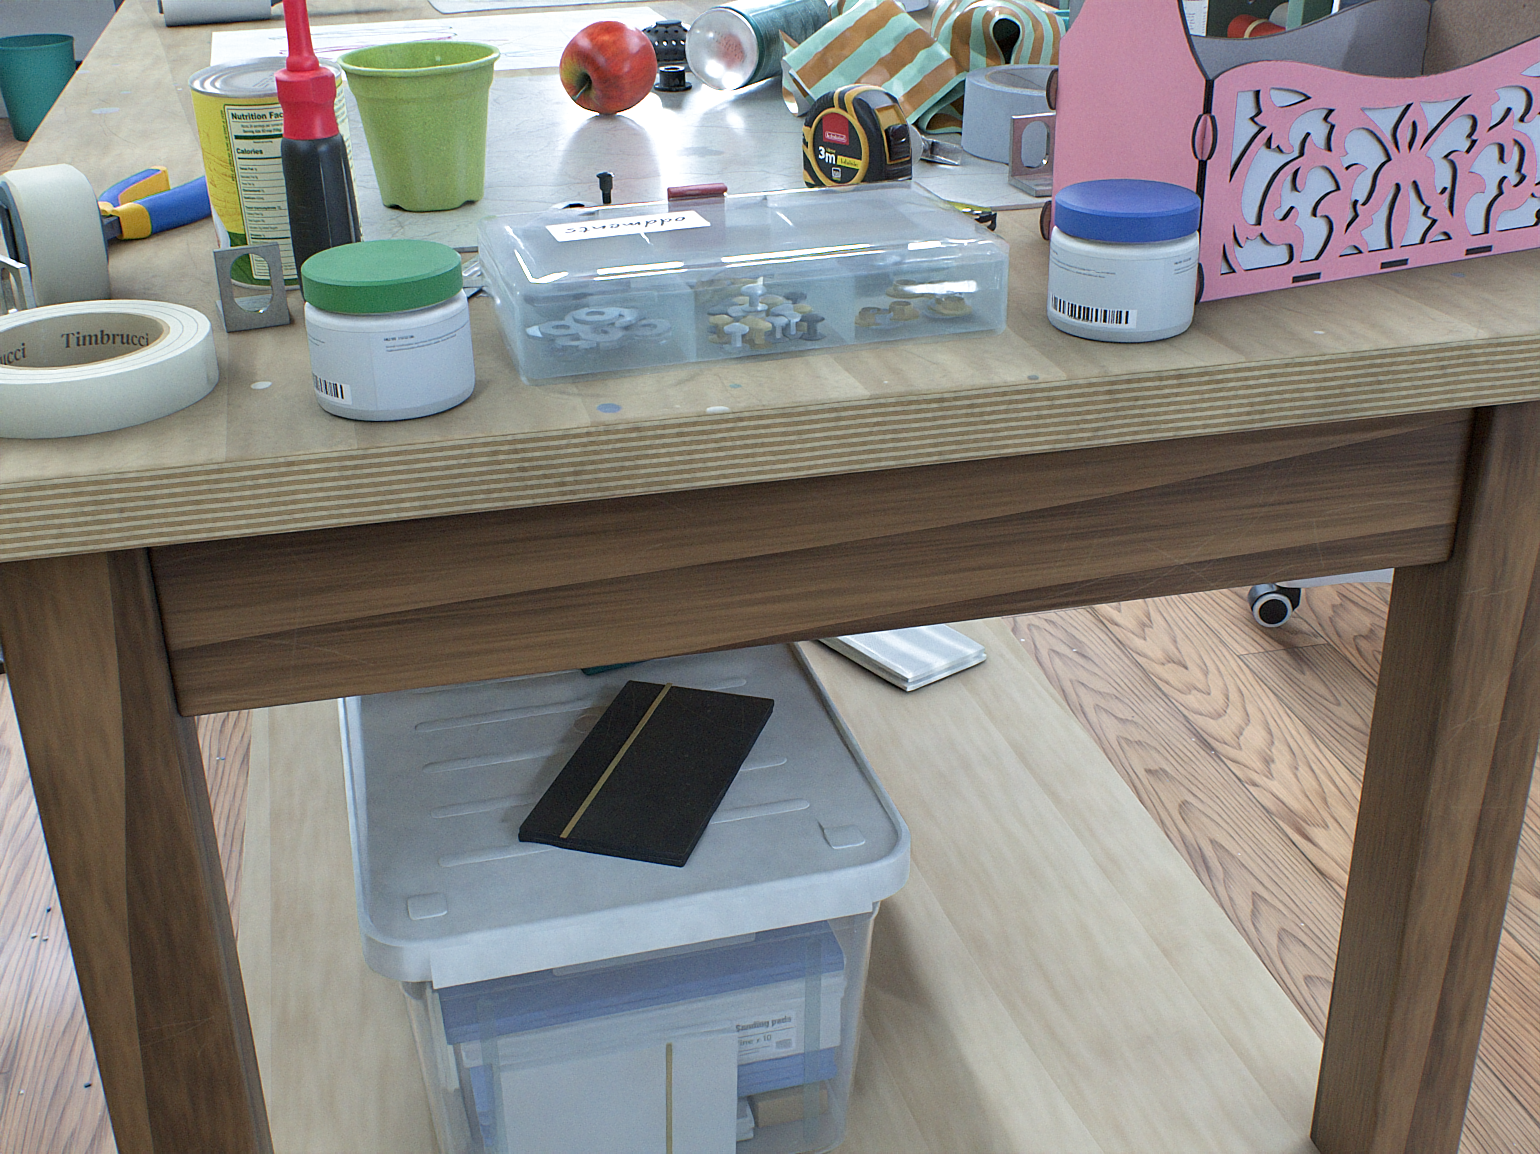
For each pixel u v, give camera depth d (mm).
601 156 1177
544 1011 1101
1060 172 962
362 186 1114
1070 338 833
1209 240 866
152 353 763
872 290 907
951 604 907
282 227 910
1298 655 2334
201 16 1722
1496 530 949
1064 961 1386
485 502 750
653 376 796
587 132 1244
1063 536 905
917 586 898
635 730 1204
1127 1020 1322
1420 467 936
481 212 1050
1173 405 804
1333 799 2028
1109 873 1488
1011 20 1234
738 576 873
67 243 880
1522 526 952
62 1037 1702
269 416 759
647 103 1332
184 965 883
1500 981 1737
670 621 876
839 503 869
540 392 780
